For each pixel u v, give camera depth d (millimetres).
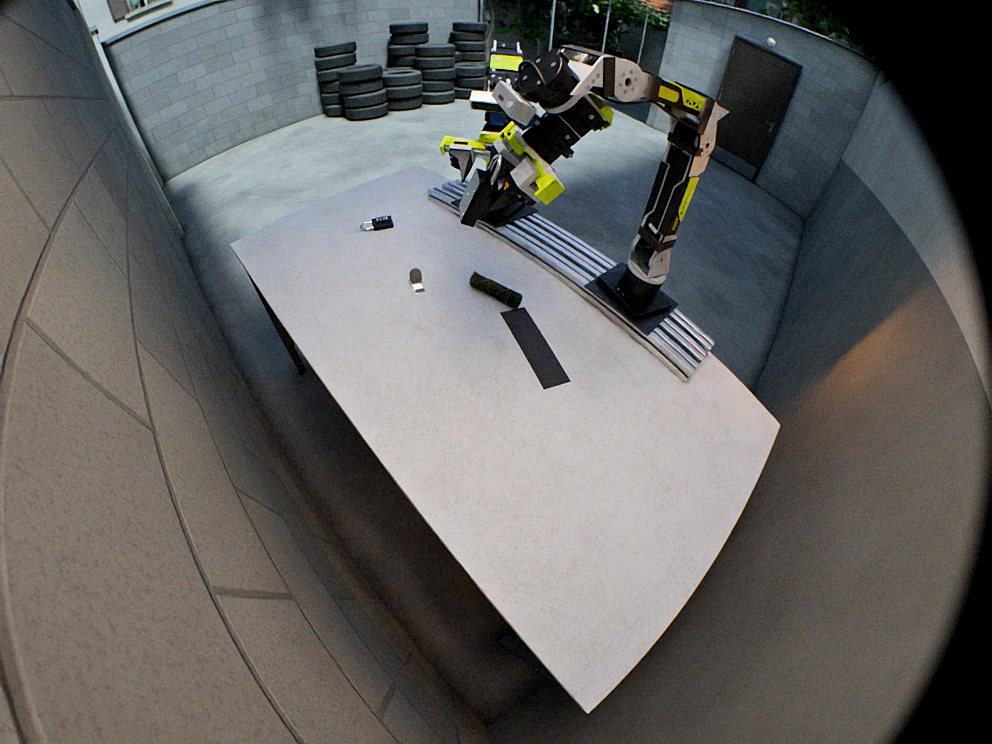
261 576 379
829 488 418
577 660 415
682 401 612
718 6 1541
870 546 227
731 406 596
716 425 579
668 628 647
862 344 506
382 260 867
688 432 578
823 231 1494
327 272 859
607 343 694
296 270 877
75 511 150
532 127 341
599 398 629
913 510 164
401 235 922
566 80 251
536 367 671
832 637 204
